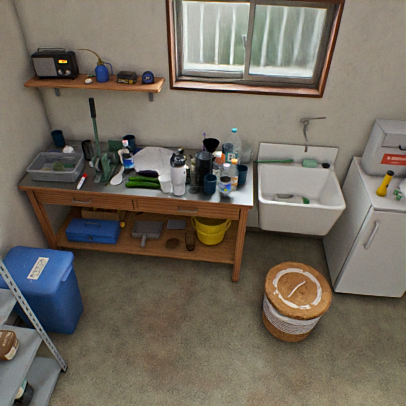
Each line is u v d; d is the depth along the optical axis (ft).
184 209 6.680
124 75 6.328
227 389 6.235
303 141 7.258
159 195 6.436
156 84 6.411
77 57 6.630
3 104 6.086
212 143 6.786
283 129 7.128
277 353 6.757
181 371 6.483
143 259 8.556
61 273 6.062
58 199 6.930
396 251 6.565
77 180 6.780
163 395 6.147
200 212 6.681
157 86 6.338
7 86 6.139
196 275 8.188
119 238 8.125
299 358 6.677
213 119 7.172
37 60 6.312
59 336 6.991
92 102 5.988
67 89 7.124
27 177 6.850
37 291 5.768
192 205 6.581
